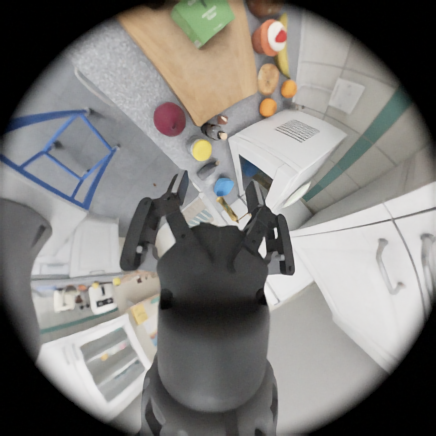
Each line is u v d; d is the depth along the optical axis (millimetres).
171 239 1674
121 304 749
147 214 60
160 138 172
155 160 816
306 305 613
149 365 338
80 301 300
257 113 208
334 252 197
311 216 495
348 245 135
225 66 71
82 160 352
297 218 531
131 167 714
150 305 1072
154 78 62
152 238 68
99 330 290
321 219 315
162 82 75
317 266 321
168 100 110
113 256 729
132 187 884
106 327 355
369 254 82
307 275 428
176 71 61
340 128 121
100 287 511
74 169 337
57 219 106
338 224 151
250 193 99
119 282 653
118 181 723
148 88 73
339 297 205
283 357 291
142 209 60
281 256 62
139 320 700
